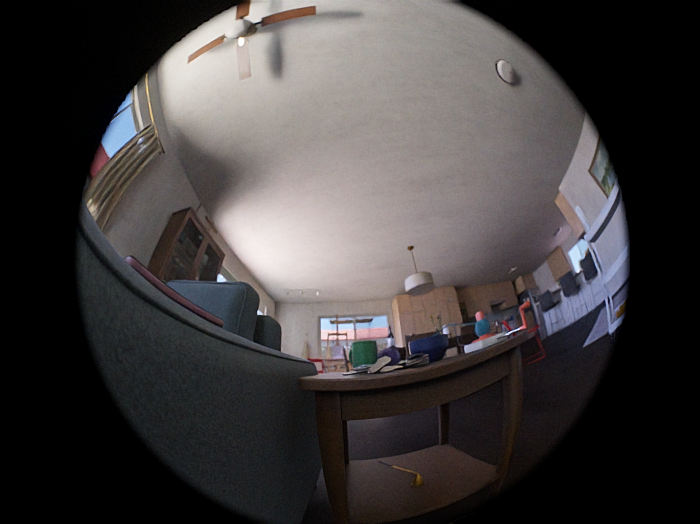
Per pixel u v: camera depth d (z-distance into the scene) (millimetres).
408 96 1172
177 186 1398
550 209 2141
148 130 515
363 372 330
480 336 353
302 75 959
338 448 170
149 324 51
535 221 2521
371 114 1366
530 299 4372
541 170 1493
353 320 4980
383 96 1195
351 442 778
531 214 2366
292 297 4868
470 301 4865
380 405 219
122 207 551
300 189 2094
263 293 4340
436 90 1062
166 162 1074
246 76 728
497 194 2107
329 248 3129
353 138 1592
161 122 693
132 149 413
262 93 1031
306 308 5122
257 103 1108
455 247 3275
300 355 4395
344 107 1296
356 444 742
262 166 1743
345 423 446
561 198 1663
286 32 494
